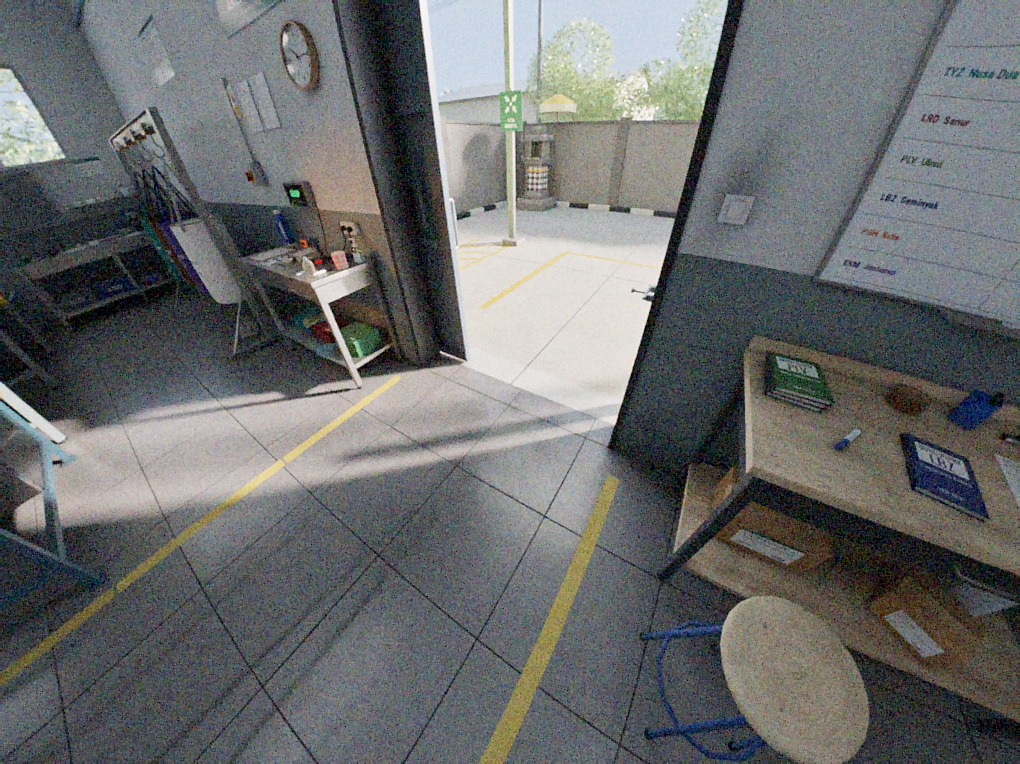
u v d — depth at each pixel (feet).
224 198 9.396
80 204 10.544
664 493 5.184
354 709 3.070
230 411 6.978
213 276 8.174
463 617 3.830
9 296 9.087
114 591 3.813
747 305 3.394
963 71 1.649
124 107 10.334
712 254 3.313
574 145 25.046
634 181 24.236
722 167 2.840
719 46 2.340
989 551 1.583
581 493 5.240
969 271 2.167
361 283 6.669
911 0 1.630
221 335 9.995
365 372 8.133
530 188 26.245
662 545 4.493
